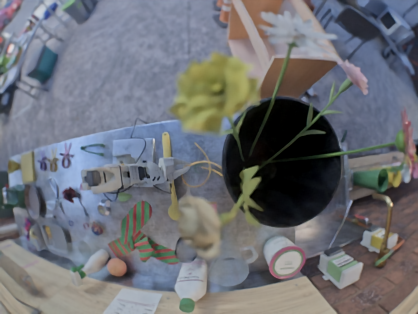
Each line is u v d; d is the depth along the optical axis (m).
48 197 0.557
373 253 0.421
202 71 0.112
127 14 1.544
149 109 1.483
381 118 1.490
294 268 0.433
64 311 0.211
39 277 0.301
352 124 1.483
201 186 0.562
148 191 0.561
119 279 0.486
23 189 0.545
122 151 0.550
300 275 0.462
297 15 0.127
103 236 0.552
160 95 1.489
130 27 1.531
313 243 0.668
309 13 0.682
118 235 0.553
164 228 0.555
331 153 0.274
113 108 1.485
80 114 1.484
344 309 0.240
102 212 0.509
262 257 0.551
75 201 0.557
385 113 1.494
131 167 0.391
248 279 0.506
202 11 1.537
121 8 1.553
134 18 1.538
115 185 0.348
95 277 0.460
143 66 1.503
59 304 0.228
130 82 1.496
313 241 0.688
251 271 0.549
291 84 0.997
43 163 0.563
